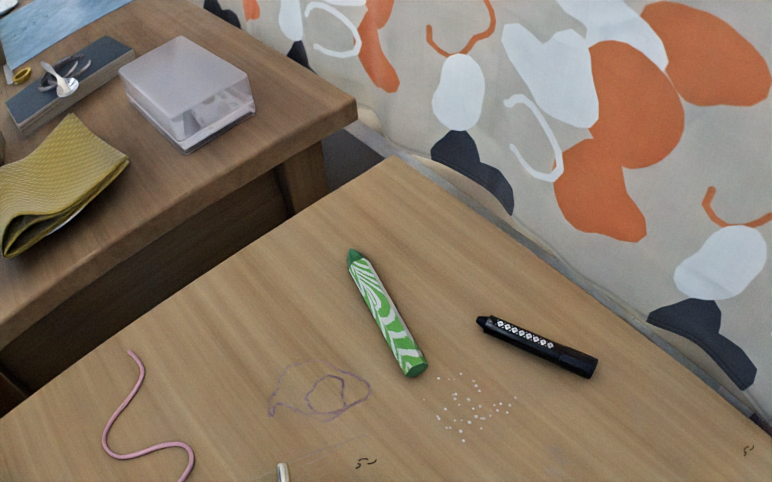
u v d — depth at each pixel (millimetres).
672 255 356
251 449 327
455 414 341
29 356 438
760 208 286
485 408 343
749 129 258
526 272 415
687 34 256
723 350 370
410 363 351
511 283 409
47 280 374
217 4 773
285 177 551
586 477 305
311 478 314
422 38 453
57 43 691
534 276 413
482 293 404
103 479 305
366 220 458
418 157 599
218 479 312
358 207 469
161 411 344
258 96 522
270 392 355
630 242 382
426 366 357
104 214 421
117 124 510
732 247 318
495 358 367
